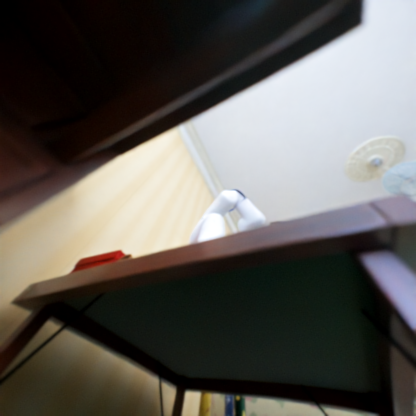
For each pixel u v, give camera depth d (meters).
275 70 0.197
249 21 0.119
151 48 0.202
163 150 1.383
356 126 1.865
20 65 0.192
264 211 2.616
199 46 0.128
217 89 0.213
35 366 0.464
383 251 0.202
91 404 0.542
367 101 1.741
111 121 0.166
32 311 0.422
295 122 1.906
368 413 0.541
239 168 2.280
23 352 0.453
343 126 1.877
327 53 1.585
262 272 0.308
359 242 0.202
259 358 0.540
